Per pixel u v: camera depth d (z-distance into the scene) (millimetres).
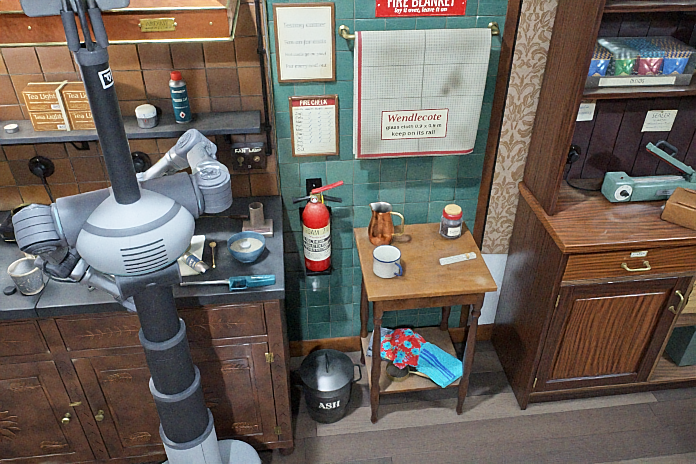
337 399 2296
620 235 1974
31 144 1935
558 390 2407
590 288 2084
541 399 2476
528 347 2327
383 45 1818
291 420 2260
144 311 1358
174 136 1830
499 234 2441
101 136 1102
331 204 2242
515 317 2448
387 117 1962
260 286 1733
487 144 2171
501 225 2414
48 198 2056
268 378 1980
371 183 2211
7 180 1998
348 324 2624
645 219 2059
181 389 1517
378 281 2006
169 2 1290
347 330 2645
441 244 2193
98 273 1463
